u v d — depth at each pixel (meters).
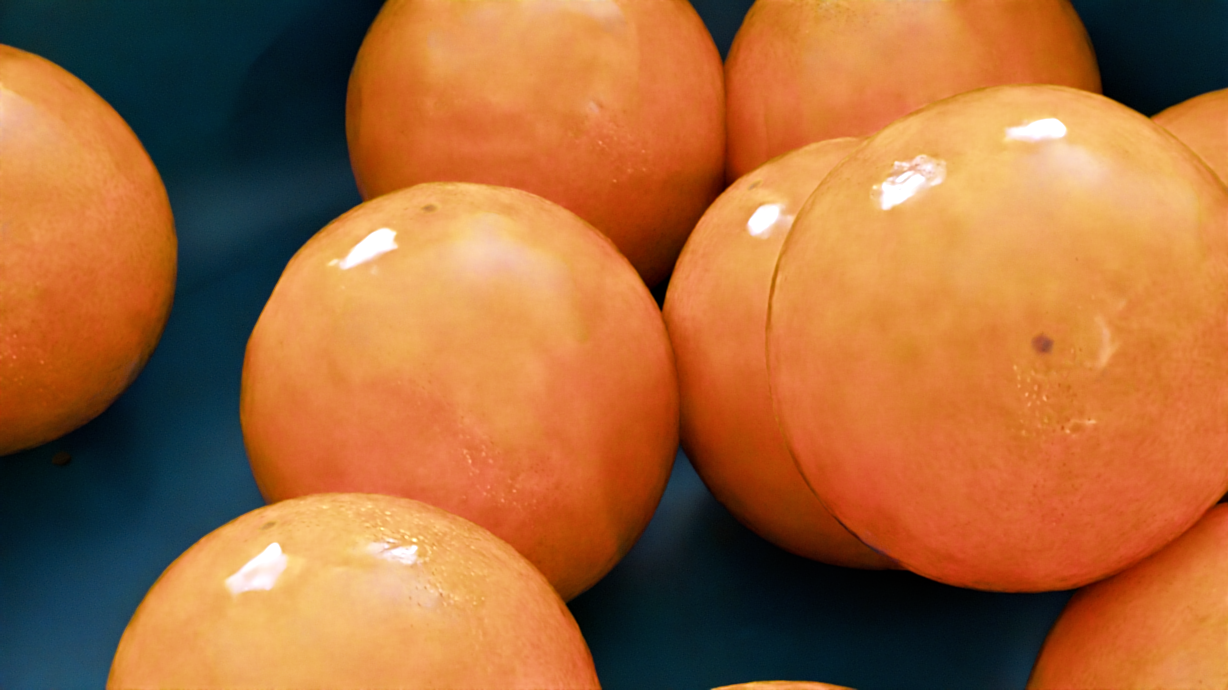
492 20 0.497
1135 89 0.557
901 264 0.372
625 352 0.445
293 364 0.438
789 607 0.490
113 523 0.506
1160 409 0.370
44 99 0.475
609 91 0.497
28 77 0.477
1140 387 0.368
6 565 0.497
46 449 0.521
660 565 0.498
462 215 0.443
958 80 0.498
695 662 0.479
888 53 0.499
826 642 0.483
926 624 0.487
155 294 0.491
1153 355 0.367
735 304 0.450
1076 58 0.516
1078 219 0.367
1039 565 0.386
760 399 0.449
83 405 0.491
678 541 0.503
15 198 0.463
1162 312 0.368
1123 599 0.393
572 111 0.495
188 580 0.390
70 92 0.482
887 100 0.498
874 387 0.375
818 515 0.458
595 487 0.443
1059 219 0.367
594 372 0.439
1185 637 0.381
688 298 0.460
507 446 0.432
